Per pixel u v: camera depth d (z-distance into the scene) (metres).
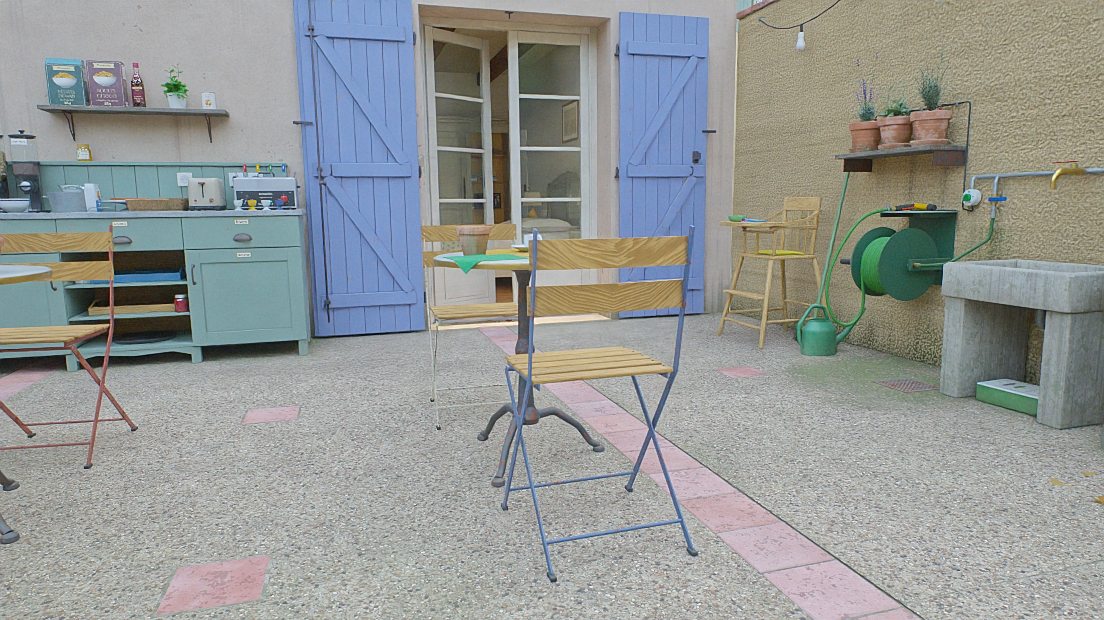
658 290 1.748
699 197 5.502
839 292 4.516
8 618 1.544
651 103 5.282
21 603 1.603
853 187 4.340
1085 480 2.231
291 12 4.545
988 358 3.200
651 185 5.375
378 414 3.039
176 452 2.592
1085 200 2.995
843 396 3.233
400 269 4.888
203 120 4.484
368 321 4.892
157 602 1.600
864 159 4.146
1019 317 3.220
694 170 5.434
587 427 2.826
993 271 2.931
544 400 3.227
